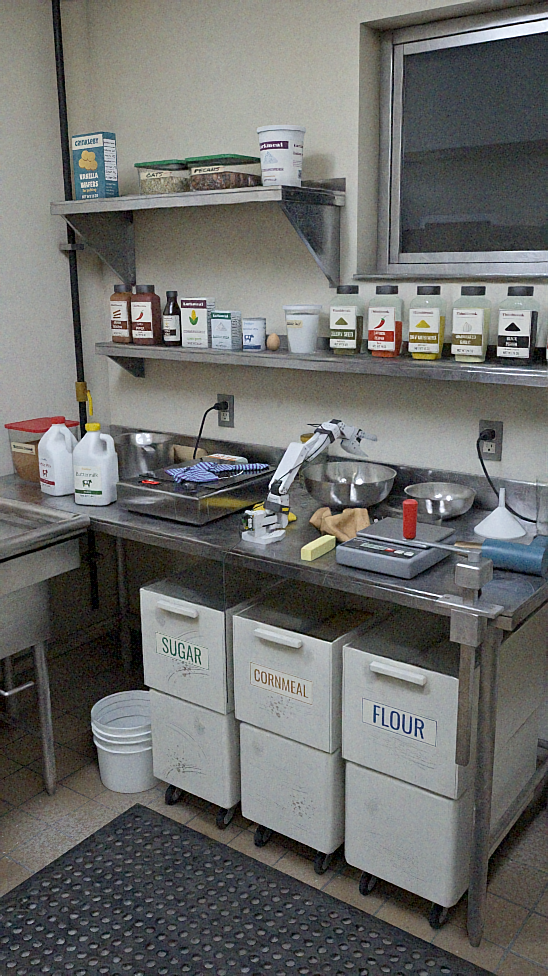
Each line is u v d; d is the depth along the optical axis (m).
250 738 2.340
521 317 2.213
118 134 3.058
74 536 2.448
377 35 2.532
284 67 2.617
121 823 2.544
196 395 3.097
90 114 3.098
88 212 2.775
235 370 2.969
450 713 1.950
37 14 2.865
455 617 1.788
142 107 2.970
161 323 3.124
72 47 2.996
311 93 2.582
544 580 1.947
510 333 2.240
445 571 2.010
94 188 2.841
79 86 3.042
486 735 1.932
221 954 2.071
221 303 2.945
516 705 2.247
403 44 2.521
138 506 2.460
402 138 2.587
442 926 2.150
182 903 2.238
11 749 2.961
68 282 3.122
